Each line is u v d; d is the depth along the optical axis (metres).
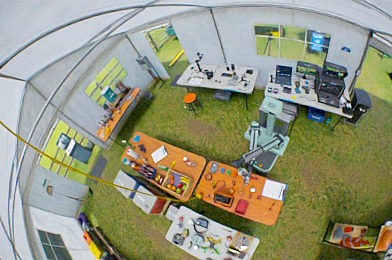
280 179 2.372
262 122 1.951
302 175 2.243
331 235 1.321
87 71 2.990
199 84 3.195
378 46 0.871
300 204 2.005
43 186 2.154
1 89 0.376
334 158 2.129
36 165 2.006
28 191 1.657
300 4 1.376
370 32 0.826
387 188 1.118
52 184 2.445
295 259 1.483
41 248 0.887
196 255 1.521
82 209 3.256
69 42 1.348
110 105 3.713
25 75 1.152
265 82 3.287
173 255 2.141
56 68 2.188
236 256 1.359
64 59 2.308
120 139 4.208
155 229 2.525
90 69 3.054
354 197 1.559
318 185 2.035
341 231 1.208
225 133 3.227
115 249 2.377
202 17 2.455
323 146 2.340
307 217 1.830
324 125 2.530
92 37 1.915
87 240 2.186
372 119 2.002
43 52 0.905
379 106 1.986
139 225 2.646
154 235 2.455
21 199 1.359
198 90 4.200
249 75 2.897
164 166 2.406
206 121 3.542
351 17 0.913
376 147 1.698
